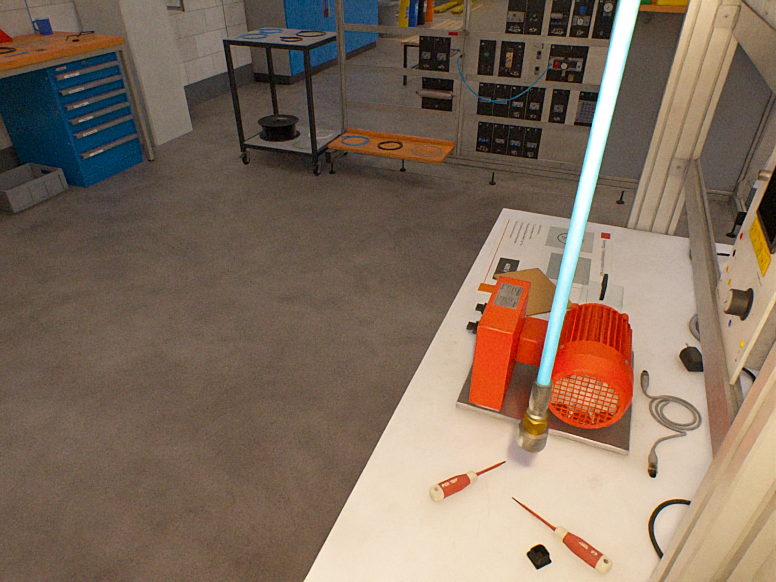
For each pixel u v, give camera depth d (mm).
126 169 3893
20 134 3578
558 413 878
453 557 728
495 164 3555
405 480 829
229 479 1714
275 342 2275
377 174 3798
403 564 720
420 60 3400
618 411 830
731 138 2972
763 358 666
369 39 7387
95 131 3543
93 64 3468
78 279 2686
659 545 741
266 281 2665
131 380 2089
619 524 767
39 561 1496
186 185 3650
